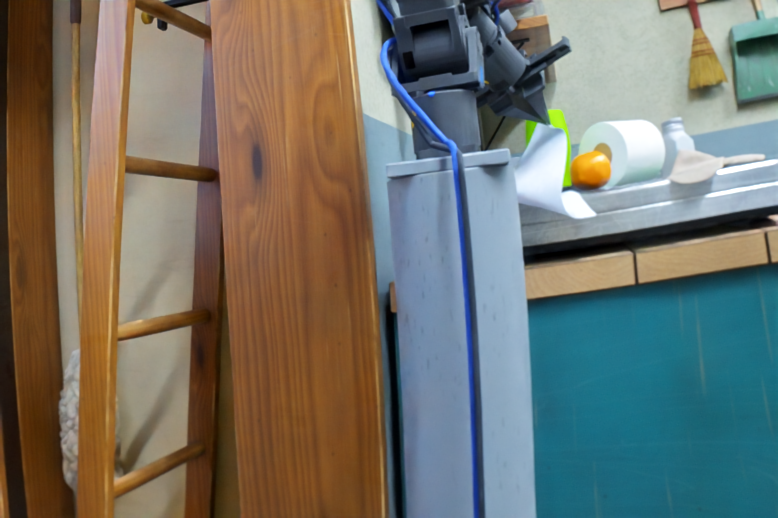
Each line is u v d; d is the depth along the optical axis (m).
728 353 0.699
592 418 0.749
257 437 0.886
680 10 2.055
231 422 1.336
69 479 1.303
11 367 1.383
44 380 1.461
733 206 0.748
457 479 0.512
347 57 0.958
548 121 0.892
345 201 0.915
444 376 0.541
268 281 0.934
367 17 1.073
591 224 0.824
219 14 1.056
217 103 1.025
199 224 1.412
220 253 1.383
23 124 1.584
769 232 0.701
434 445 0.531
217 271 1.374
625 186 0.895
